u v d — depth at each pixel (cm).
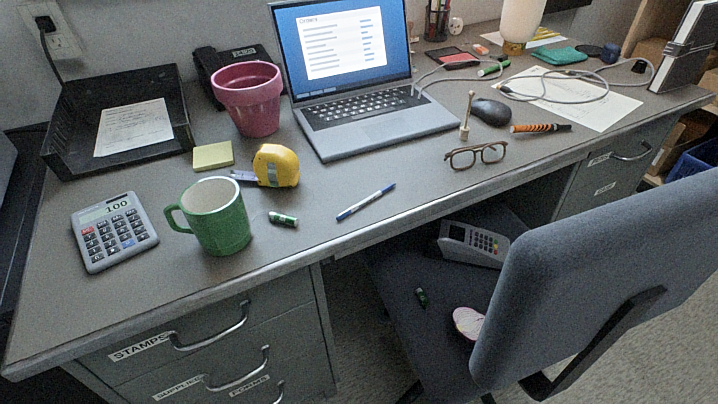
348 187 68.6
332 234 59.9
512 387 112.0
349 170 72.4
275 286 64.6
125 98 95.5
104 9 86.8
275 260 56.2
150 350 59.6
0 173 72.3
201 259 56.5
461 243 85.7
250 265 55.6
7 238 64.5
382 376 115.0
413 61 111.5
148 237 58.2
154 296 51.8
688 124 166.5
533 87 97.4
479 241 87.3
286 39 81.9
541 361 50.6
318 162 74.5
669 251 41.1
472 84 99.4
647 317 57.7
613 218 36.7
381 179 70.2
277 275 57.0
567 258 34.0
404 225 64.7
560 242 34.6
